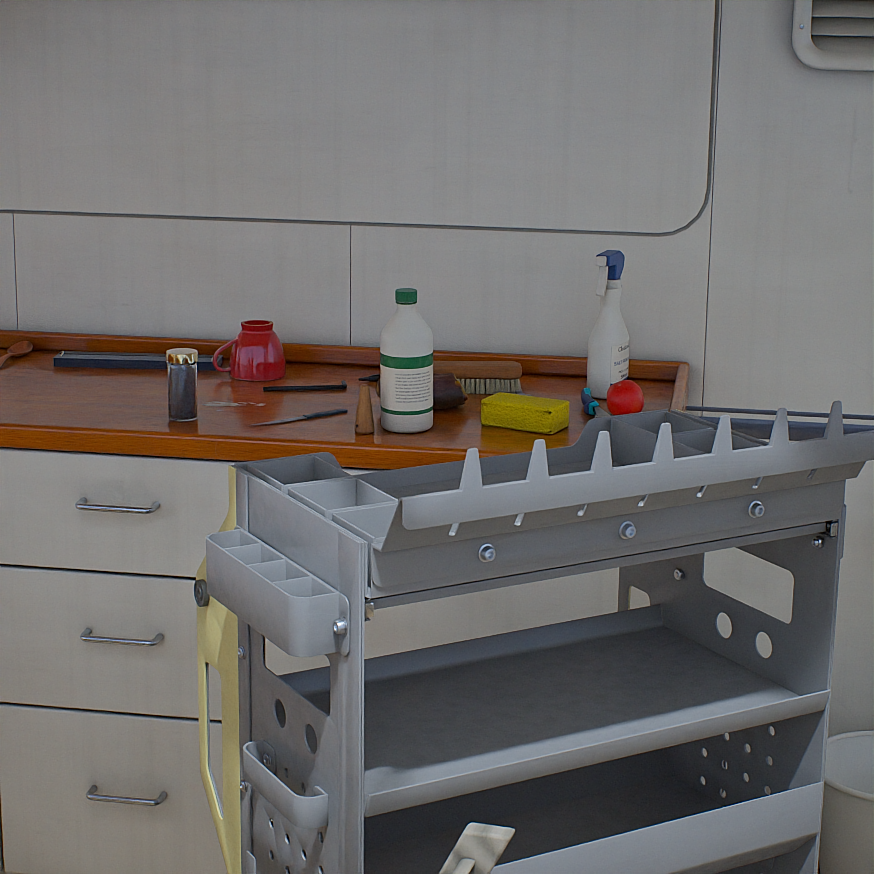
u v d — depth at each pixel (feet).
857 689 11.062
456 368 10.330
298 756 6.944
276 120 10.808
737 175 10.462
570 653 8.107
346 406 10.026
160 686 9.793
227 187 10.953
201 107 10.864
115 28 10.837
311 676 7.625
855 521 10.821
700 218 10.554
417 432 9.489
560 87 10.490
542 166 10.614
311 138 10.799
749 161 10.432
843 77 10.238
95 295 11.273
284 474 7.314
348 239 10.926
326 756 6.719
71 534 9.669
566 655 8.082
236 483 7.155
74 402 10.030
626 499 6.606
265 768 6.955
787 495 7.125
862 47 10.085
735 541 7.147
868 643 10.983
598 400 10.248
